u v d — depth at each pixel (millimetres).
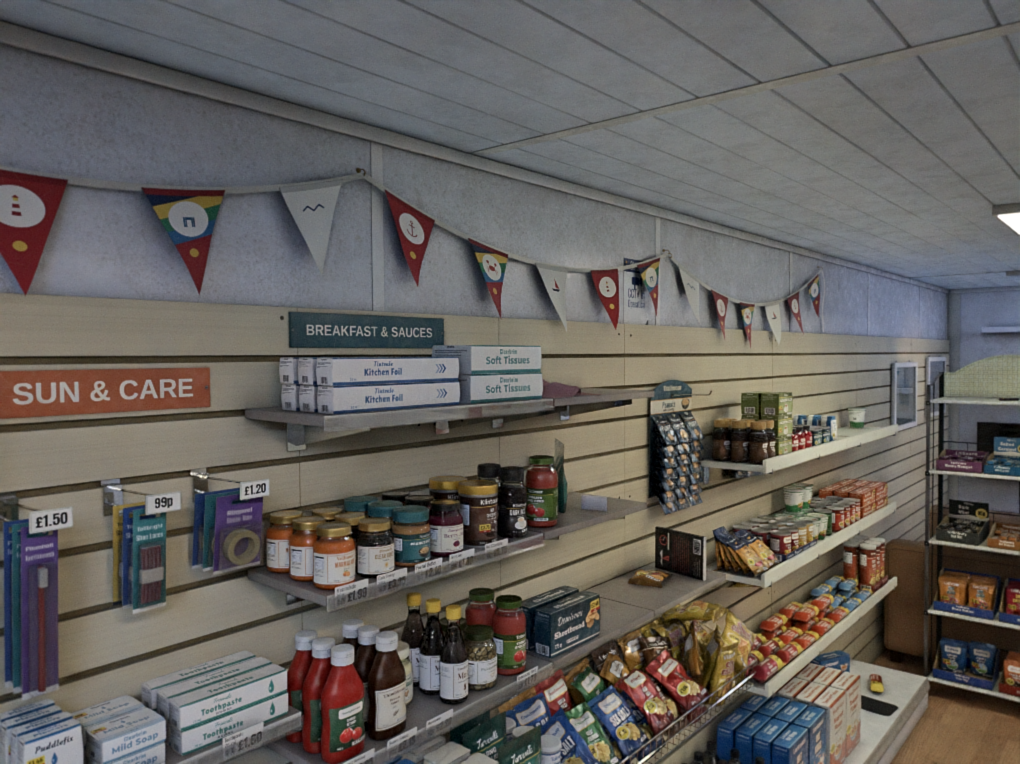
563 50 1262
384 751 1378
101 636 1247
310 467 1547
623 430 2442
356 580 1374
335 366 1301
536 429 2124
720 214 2754
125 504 1211
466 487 1602
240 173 1442
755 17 1143
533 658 1780
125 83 1280
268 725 1255
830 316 3989
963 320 6046
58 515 1033
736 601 3144
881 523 4705
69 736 1033
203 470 1381
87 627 1230
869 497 3699
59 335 1193
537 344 2101
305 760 1337
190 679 1260
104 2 1081
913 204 2592
